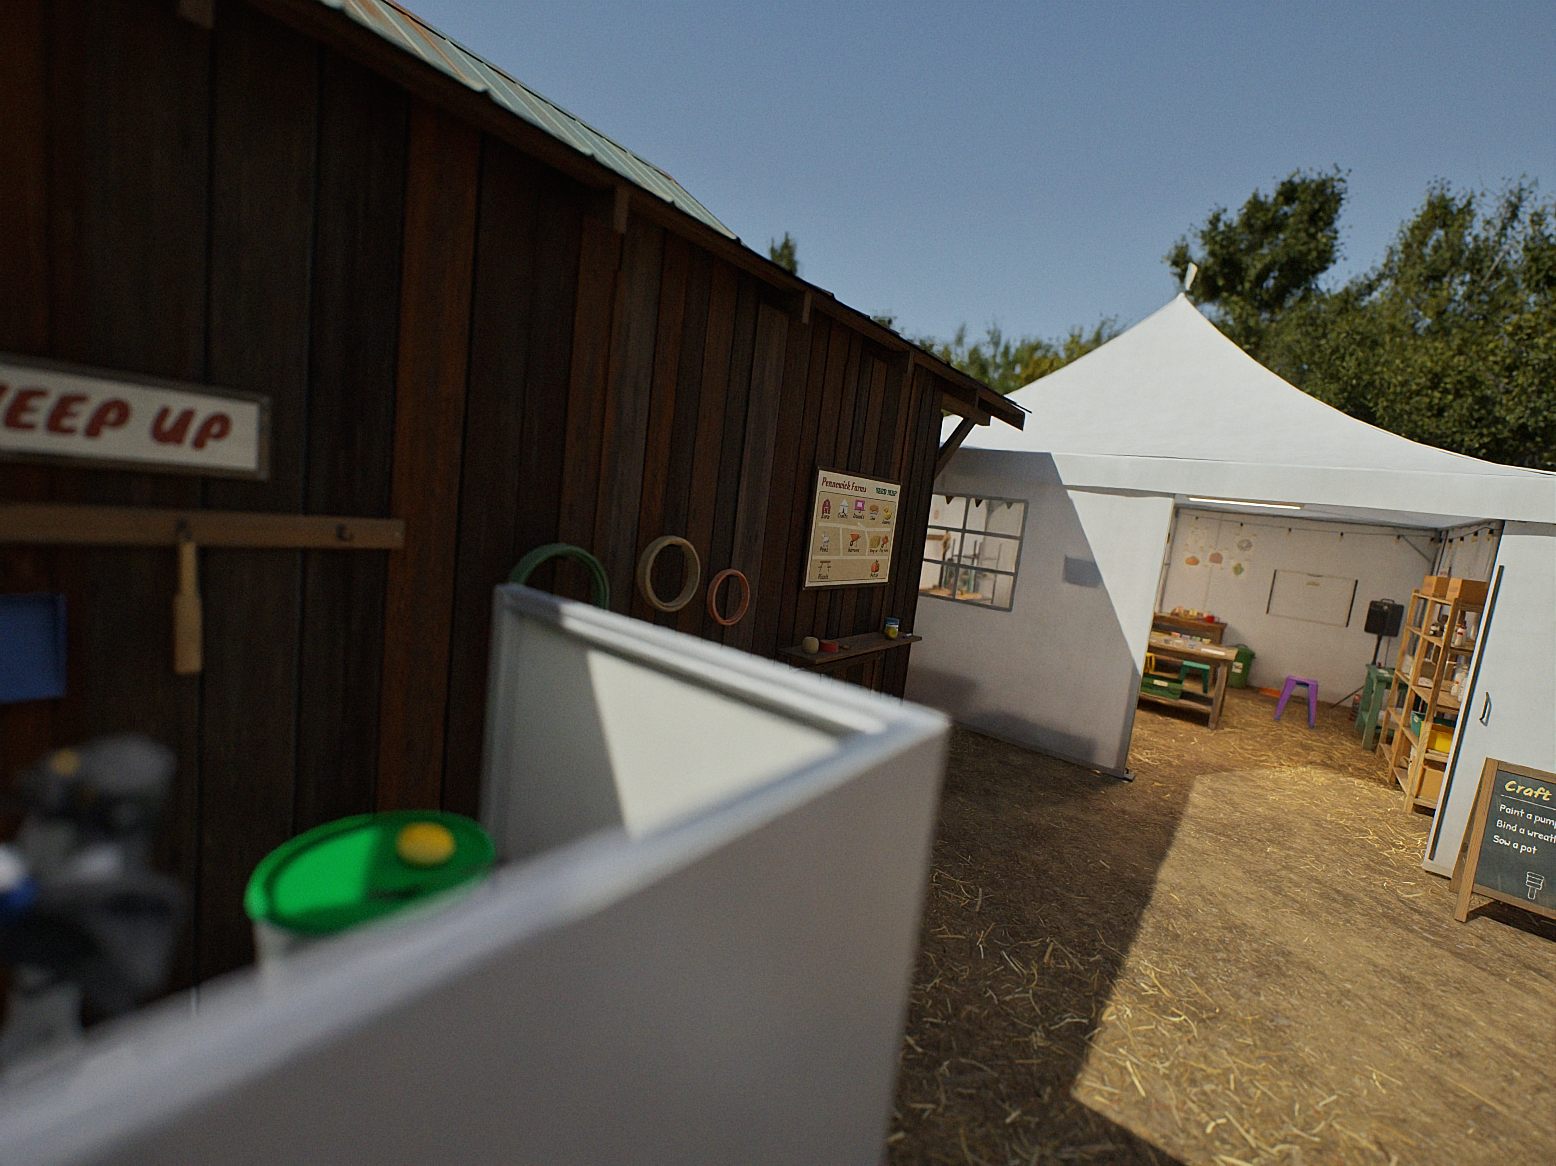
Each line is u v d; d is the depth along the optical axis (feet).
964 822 12.960
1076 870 11.628
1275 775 18.007
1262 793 16.516
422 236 5.882
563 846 4.430
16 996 2.642
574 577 7.734
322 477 5.572
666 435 8.504
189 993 5.425
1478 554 20.600
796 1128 2.260
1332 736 22.837
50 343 4.266
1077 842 12.690
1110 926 10.071
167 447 4.701
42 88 4.074
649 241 7.821
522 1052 1.263
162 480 4.796
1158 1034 7.969
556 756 4.457
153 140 4.486
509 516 6.964
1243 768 18.272
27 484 4.285
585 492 7.664
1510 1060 8.245
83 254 4.294
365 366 5.691
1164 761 18.060
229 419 4.946
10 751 4.416
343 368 5.565
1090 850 12.430
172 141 4.558
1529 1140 7.083
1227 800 15.768
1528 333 46.481
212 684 5.216
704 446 9.077
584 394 7.444
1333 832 14.631
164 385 4.638
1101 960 9.235
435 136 5.835
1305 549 28.563
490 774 4.716
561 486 7.419
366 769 6.234
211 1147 0.875
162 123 4.506
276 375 5.222
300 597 5.730
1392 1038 8.383
